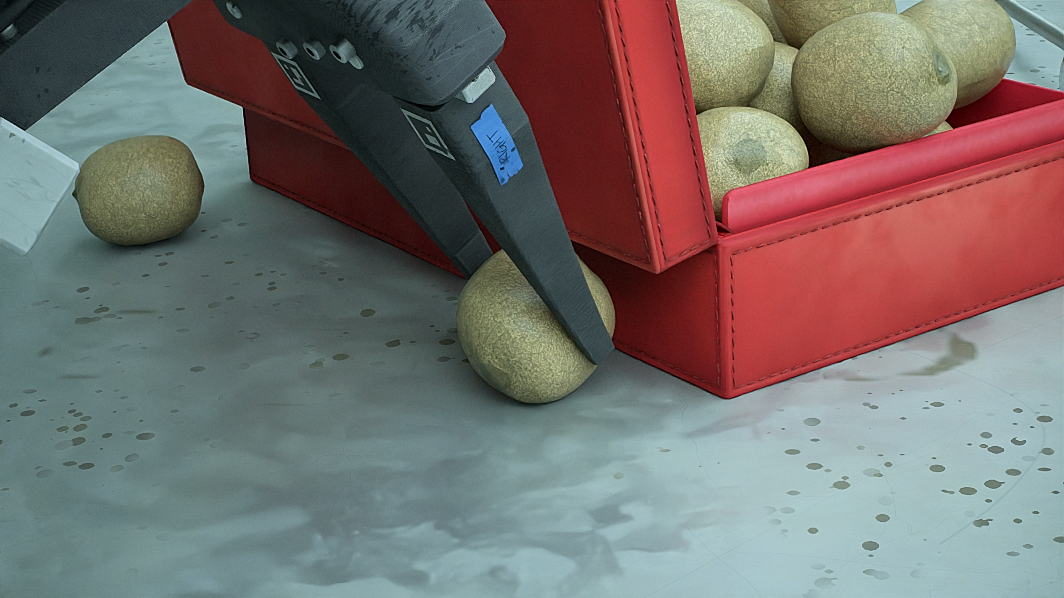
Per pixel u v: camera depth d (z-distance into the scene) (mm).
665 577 522
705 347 626
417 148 614
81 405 650
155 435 625
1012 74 970
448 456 598
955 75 650
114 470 602
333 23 517
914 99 638
